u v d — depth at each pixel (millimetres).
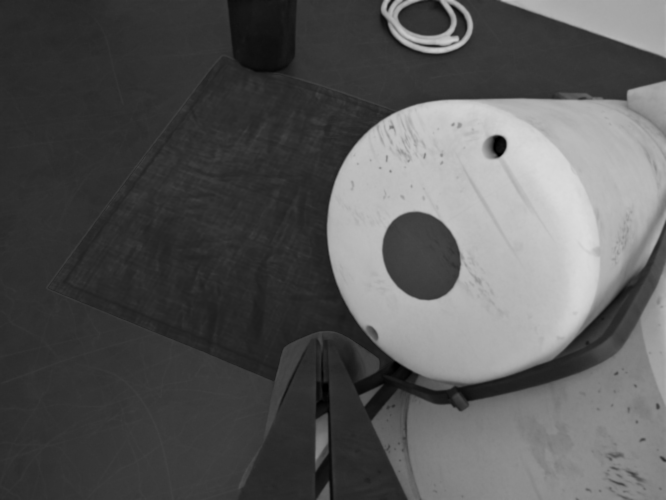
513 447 170
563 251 127
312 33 696
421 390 181
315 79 653
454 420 193
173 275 504
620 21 710
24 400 439
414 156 150
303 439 149
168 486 414
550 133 138
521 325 138
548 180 127
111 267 504
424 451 201
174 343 472
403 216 157
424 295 157
